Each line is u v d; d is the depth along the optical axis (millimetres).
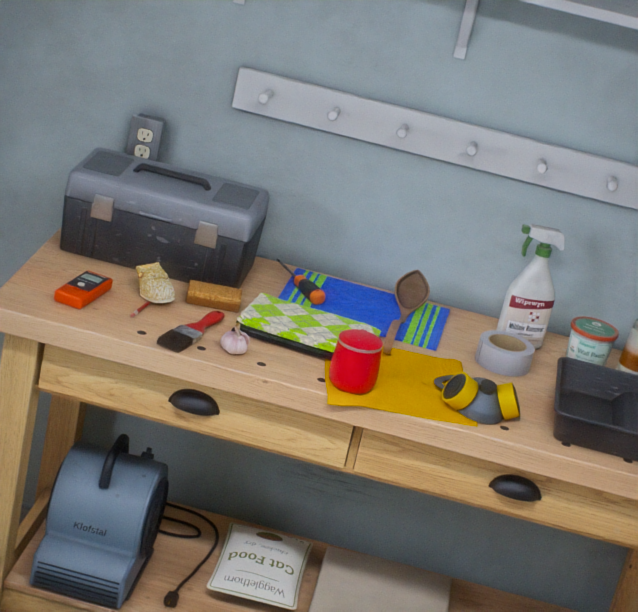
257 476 3890
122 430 3903
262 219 3517
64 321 3153
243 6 3491
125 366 3213
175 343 3136
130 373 3217
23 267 3345
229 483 3909
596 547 3817
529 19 3406
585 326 3470
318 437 3203
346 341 3089
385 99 3515
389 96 3511
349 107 3513
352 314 3472
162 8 3520
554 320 3634
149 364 3141
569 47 3414
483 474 3176
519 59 3439
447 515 3848
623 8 3209
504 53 3440
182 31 3531
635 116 3444
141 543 3461
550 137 3488
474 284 3633
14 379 3250
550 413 3237
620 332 3620
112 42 3564
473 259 3613
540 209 3548
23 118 3659
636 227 3529
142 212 3393
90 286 3261
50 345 3222
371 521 3885
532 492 3156
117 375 3223
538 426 3171
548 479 3158
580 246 3564
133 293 3342
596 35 3396
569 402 3297
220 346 3199
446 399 3132
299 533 3928
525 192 3540
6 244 3776
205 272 3423
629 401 3297
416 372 3279
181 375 3138
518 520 3824
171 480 3930
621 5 3234
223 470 3899
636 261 3556
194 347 3170
